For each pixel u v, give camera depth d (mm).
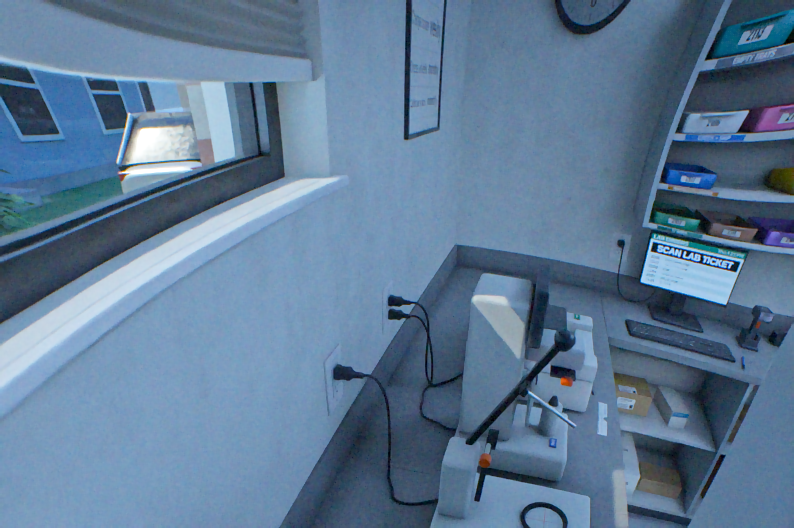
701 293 1693
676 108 1248
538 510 946
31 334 337
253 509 786
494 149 1665
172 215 527
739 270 1578
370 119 816
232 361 625
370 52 739
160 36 374
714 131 1252
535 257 1951
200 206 571
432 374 1372
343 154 754
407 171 1128
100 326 357
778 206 1502
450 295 1834
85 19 316
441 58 1140
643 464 2261
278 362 753
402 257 1281
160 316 463
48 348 316
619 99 1431
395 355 1408
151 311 447
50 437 365
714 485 808
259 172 670
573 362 949
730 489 736
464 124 1622
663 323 1782
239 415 678
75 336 334
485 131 1622
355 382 1146
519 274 2031
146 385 474
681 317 1815
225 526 709
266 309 673
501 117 1569
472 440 868
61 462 384
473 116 1592
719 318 1851
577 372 1221
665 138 1303
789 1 1255
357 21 670
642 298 1922
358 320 1064
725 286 1637
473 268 2065
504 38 1404
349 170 798
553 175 1676
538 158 1644
